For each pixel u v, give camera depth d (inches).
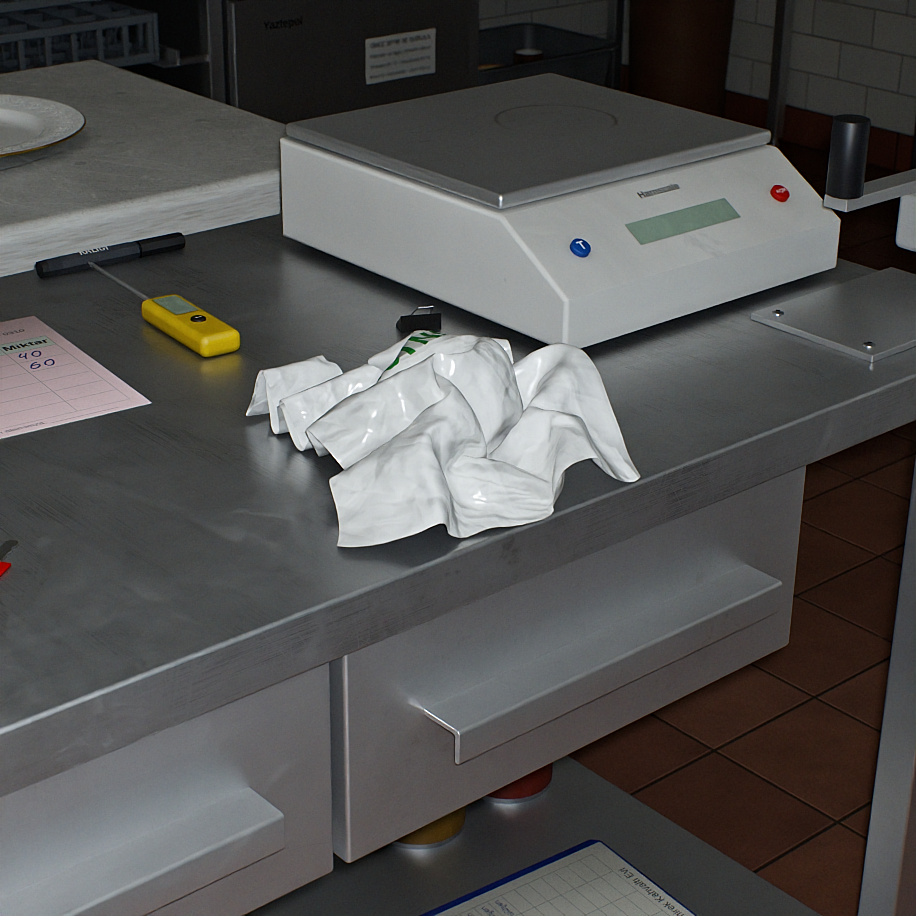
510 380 47.30
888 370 53.84
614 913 70.87
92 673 38.06
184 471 47.01
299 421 48.22
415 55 163.76
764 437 49.66
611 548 47.64
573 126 61.91
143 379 52.58
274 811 40.97
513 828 76.02
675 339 55.95
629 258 55.47
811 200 60.75
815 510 121.17
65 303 58.24
